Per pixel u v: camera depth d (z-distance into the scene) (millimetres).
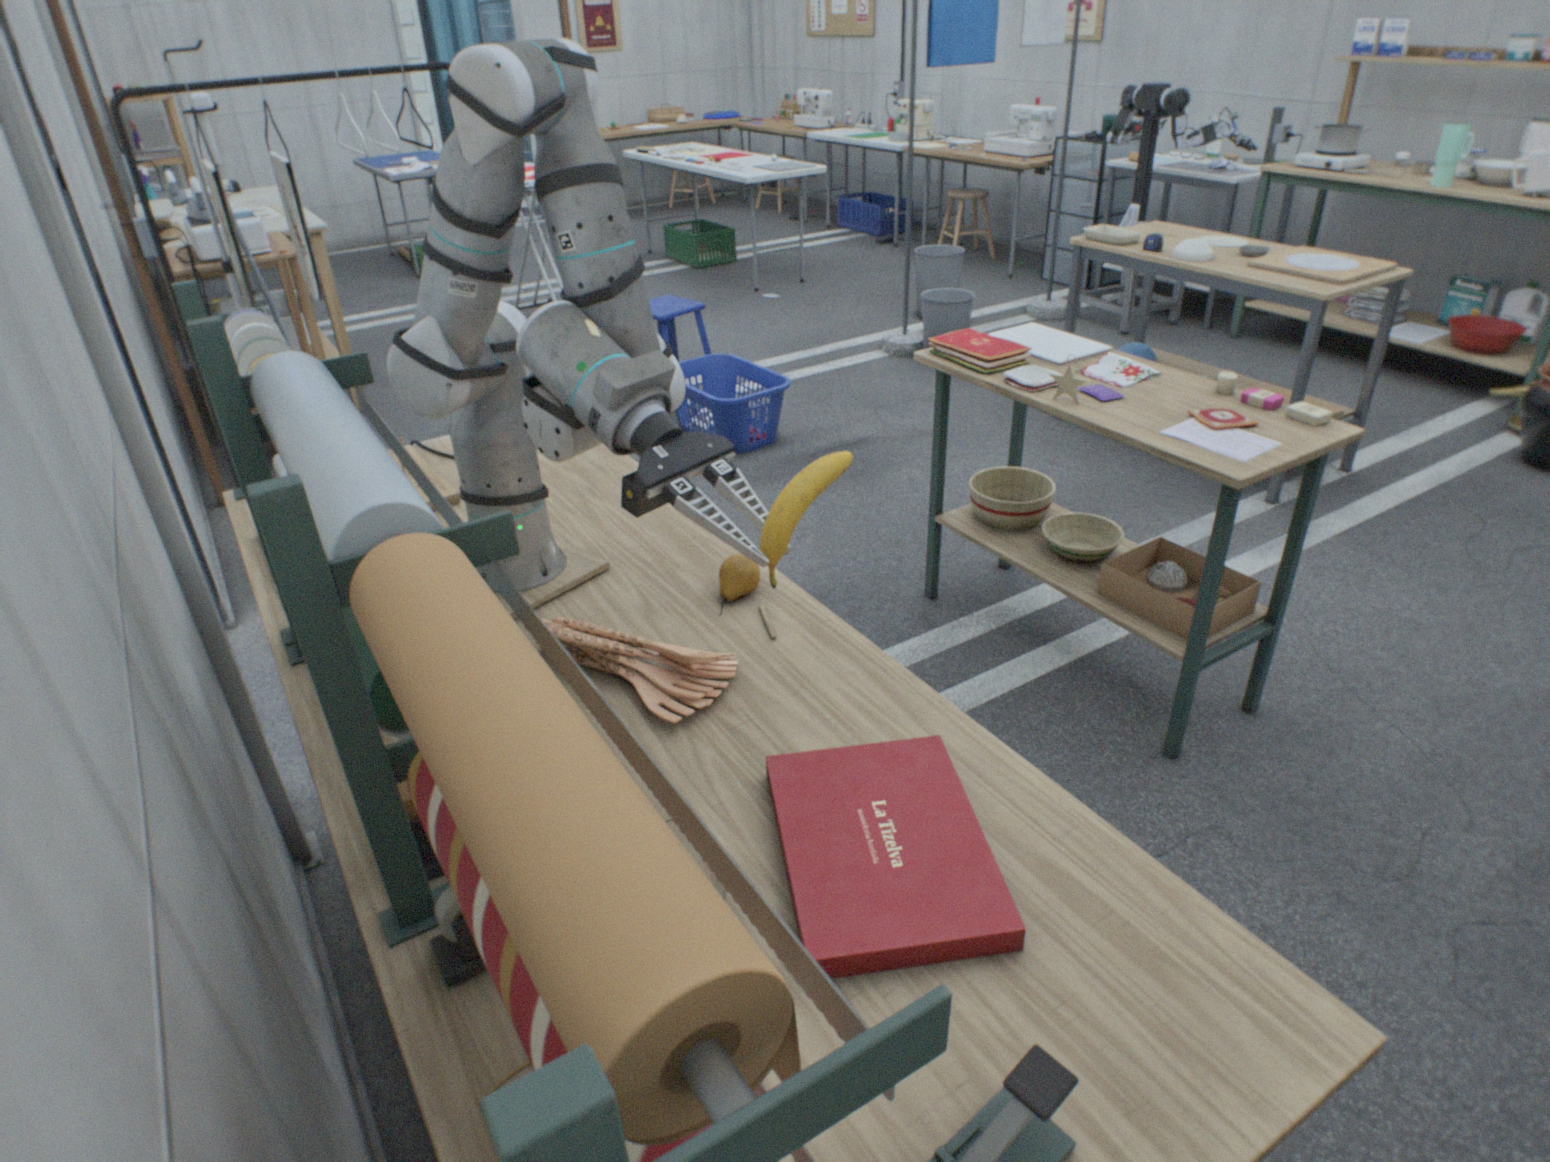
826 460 1100
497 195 1168
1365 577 3116
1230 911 2018
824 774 1130
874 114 8129
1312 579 3119
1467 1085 1669
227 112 7365
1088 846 1061
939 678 2749
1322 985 1857
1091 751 2462
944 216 7174
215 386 1218
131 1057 536
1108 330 5440
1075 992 907
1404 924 1967
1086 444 4101
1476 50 4356
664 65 8987
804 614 1482
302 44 7438
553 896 469
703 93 9291
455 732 583
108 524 1180
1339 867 2104
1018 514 2798
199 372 3079
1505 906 1991
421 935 992
